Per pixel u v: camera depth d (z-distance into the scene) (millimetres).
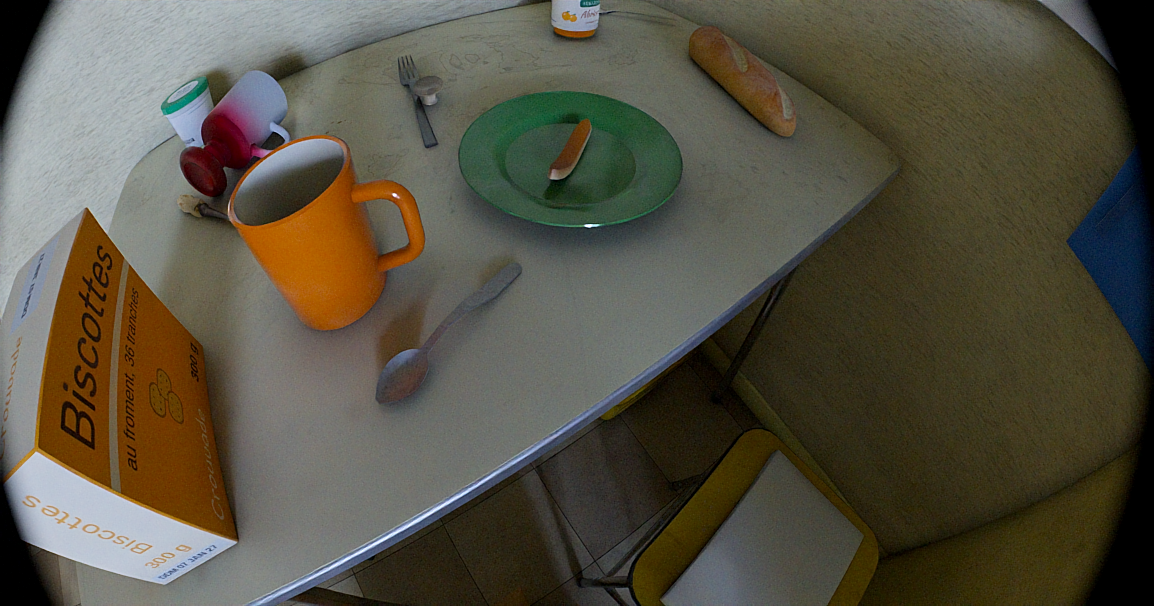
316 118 410
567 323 265
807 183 378
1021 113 280
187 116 349
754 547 436
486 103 422
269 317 253
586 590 776
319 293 219
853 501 801
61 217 323
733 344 1011
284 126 403
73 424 78
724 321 285
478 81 455
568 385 241
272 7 417
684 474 935
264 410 214
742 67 441
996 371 423
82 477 74
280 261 192
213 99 442
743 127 429
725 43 466
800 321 788
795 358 838
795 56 551
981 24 277
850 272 638
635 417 1017
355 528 183
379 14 534
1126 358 202
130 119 353
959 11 295
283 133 367
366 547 180
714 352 1082
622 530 856
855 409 727
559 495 897
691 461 954
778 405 942
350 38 532
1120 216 165
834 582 402
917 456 607
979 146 355
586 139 367
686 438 988
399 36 560
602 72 483
